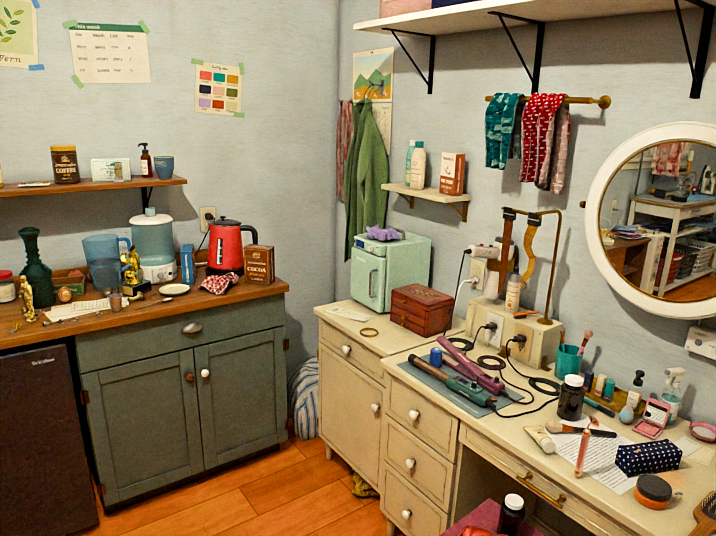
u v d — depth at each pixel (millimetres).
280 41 2284
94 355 1704
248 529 1919
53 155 1762
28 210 1871
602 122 1470
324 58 2436
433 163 2066
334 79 2498
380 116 2282
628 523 1032
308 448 2406
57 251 1968
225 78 2181
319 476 2222
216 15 2089
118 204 2060
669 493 1041
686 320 1363
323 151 2570
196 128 2167
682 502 1069
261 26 2214
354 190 2298
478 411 1396
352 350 1932
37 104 1799
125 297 1869
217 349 1980
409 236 2105
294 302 2708
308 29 2347
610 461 1202
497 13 1433
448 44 1900
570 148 1568
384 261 1963
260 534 1899
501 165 1618
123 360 1769
